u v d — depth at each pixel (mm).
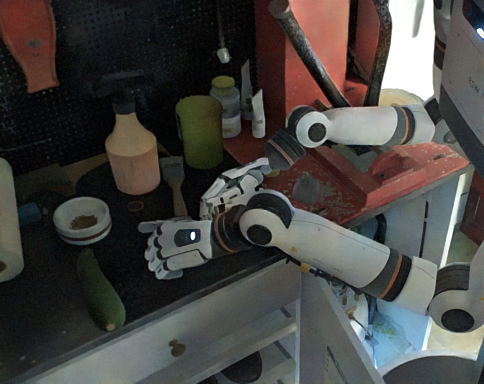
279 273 1324
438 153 1537
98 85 1215
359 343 1192
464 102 1042
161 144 1488
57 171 1366
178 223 1046
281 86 1463
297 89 1476
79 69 1305
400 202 1439
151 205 1347
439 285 1015
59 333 1111
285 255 1016
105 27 1288
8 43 1171
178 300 1182
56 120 1336
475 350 2239
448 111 1114
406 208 1795
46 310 1142
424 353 1879
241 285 1271
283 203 981
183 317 1220
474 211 2609
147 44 1364
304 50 1257
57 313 1139
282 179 1425
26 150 1333
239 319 1330
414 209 1768
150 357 1227
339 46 1480
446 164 1510
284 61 1413
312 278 1310
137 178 1335
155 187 1380
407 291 998
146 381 1340
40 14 1180
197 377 1365
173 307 1181
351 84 1714
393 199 1420
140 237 1281
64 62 1278
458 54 1037
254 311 1345
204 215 1198
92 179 1387
